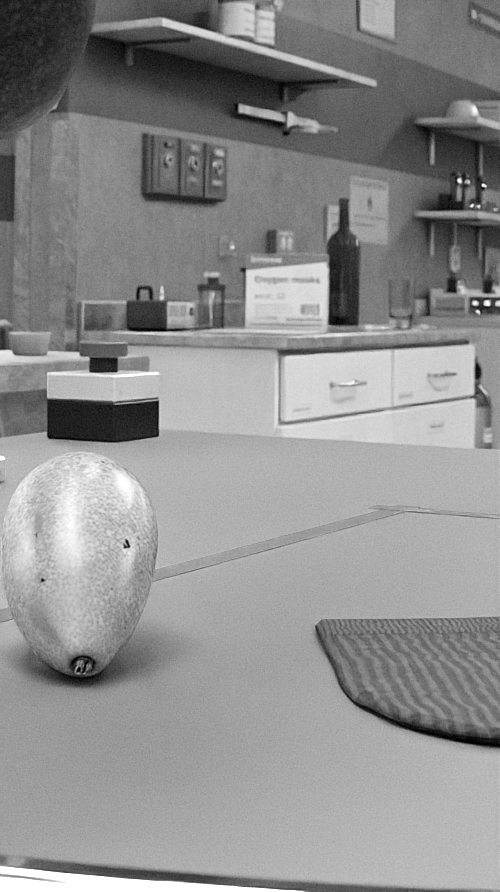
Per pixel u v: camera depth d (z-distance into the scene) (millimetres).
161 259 4103
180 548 754
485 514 879
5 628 567
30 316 3790
